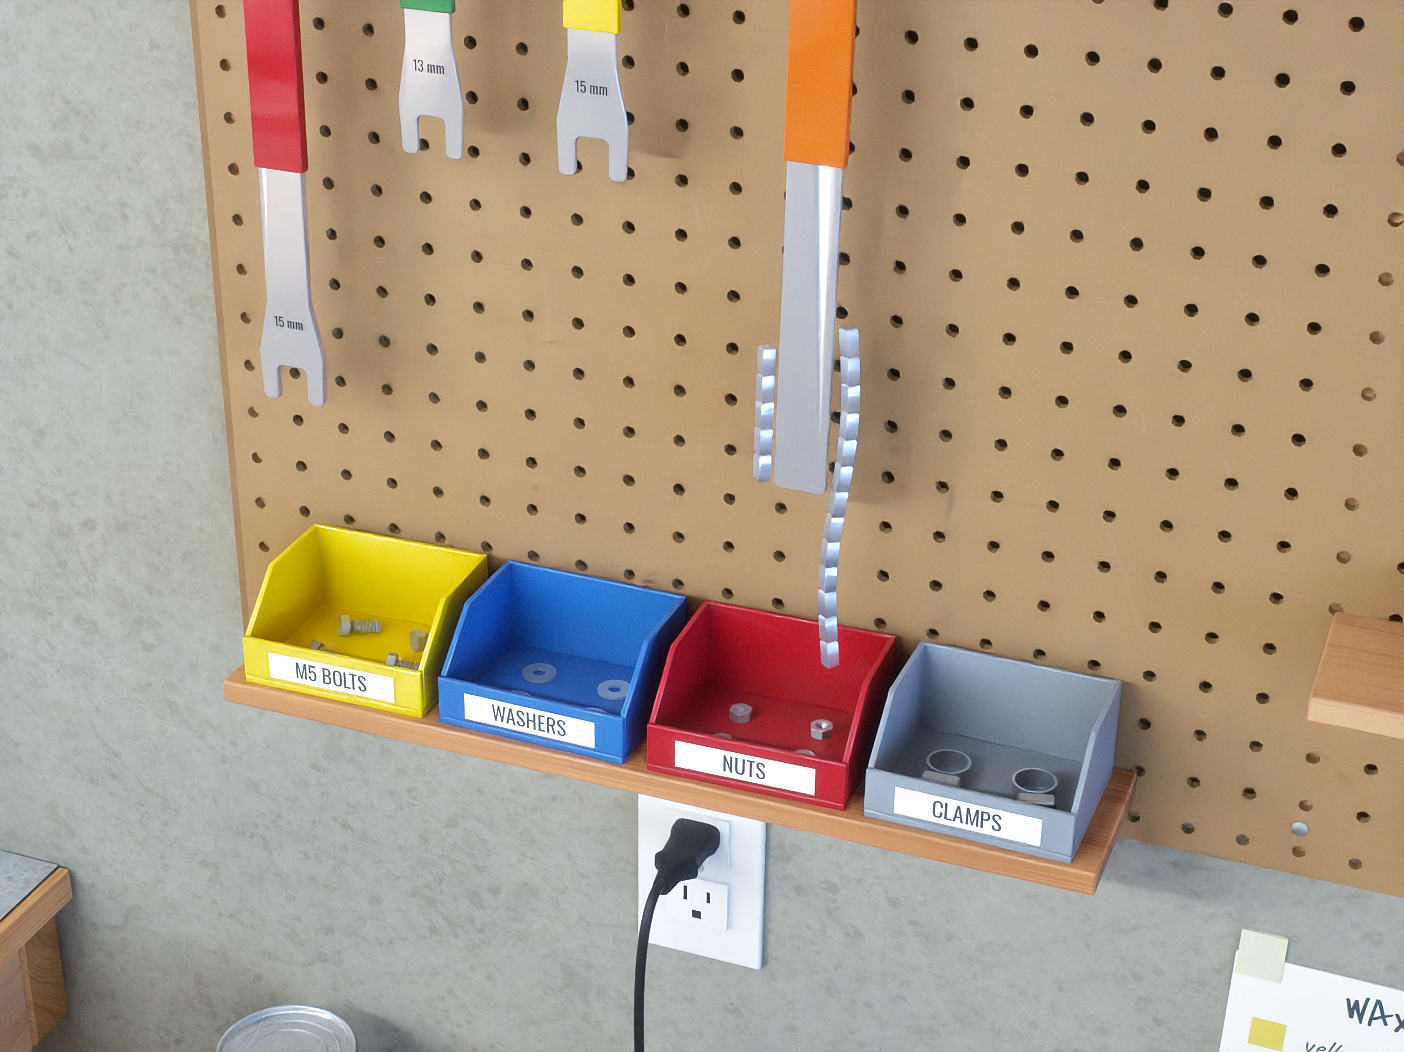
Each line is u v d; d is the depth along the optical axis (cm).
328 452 120.0
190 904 141.3
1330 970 115.3
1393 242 96.4
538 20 105.7
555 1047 135.8
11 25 119.0
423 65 104.0
